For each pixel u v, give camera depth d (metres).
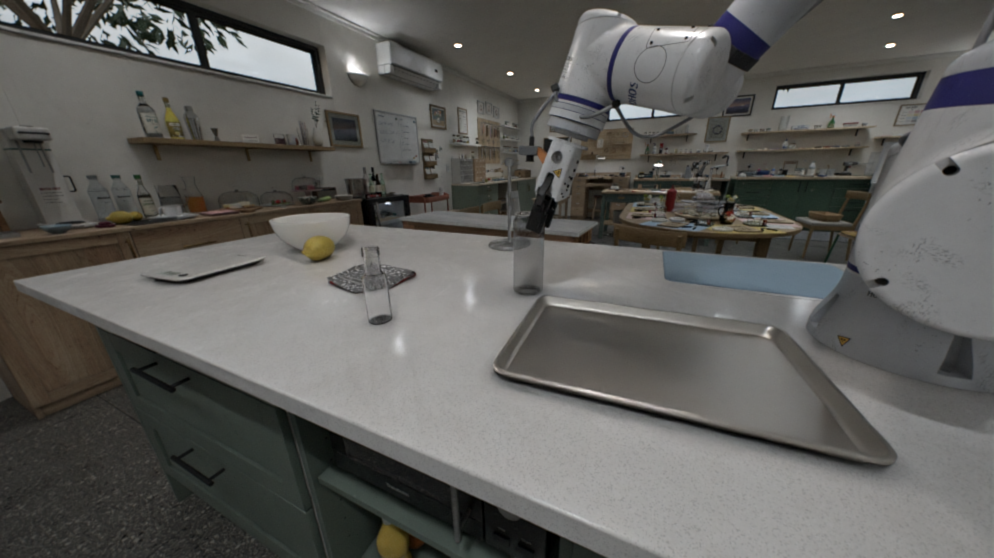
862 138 5.338
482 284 0.757
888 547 0.233
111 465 1.367
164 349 0.530
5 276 1.484
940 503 0.263
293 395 0.397
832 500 0.265
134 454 1.417
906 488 0.275
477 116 5.898
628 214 2.815
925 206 0.267
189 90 2.296
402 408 0.372
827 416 0.350
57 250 1.597
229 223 2.226
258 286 0.768
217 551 1.051
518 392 0.395
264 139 2.763
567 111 0.529
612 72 0.474
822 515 0.254
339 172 3.456
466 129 5.601
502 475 0.290
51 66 1.782
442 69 4.796
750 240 2.223
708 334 0.518
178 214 2.049
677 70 0.411
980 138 0.251
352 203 3.119
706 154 6.265
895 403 0.369
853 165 5.467
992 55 0.250
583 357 0.462
